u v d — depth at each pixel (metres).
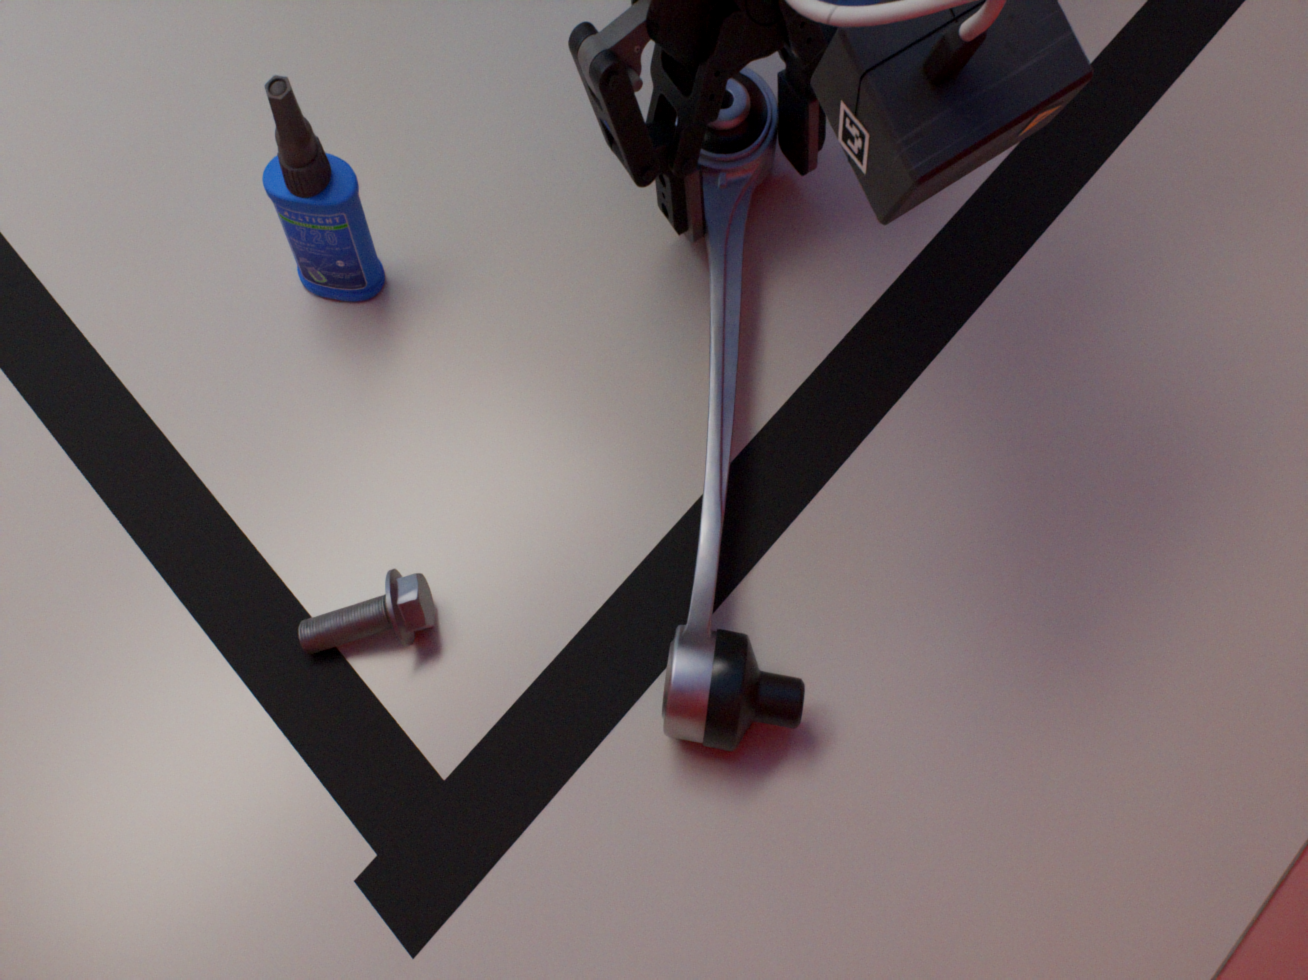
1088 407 0.541
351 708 0.497
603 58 0.465
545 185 0.582
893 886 0.472
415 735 0.494
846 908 0.470
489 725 0.495
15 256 0.571
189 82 0.604
